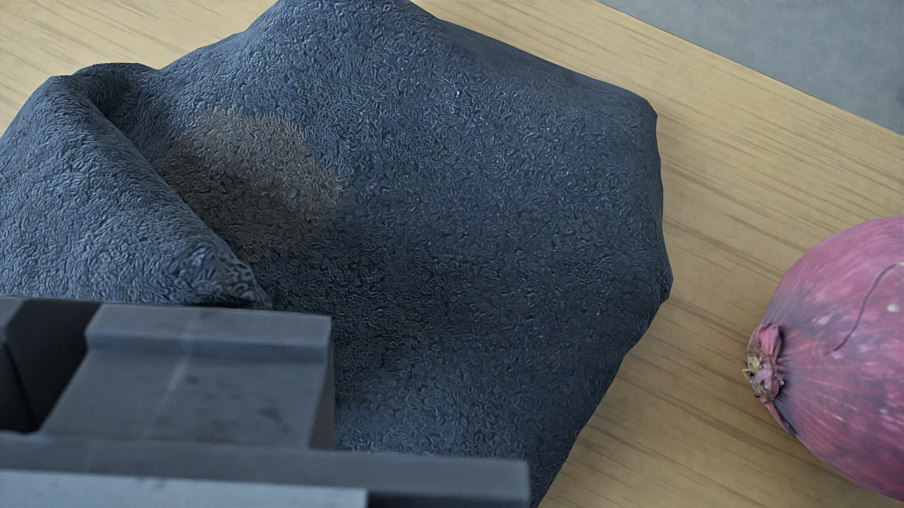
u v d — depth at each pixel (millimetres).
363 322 202
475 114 215
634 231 208
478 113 215
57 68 245
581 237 208
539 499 188
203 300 157
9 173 191
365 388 196
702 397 223
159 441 64
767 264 238
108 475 61
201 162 205
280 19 219
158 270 158
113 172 181
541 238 209
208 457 63
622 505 212
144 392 73
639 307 198
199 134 208
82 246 168
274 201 206
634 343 196
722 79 259
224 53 222
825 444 183
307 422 71
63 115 195
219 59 221
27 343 82
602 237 208
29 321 82
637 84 257
